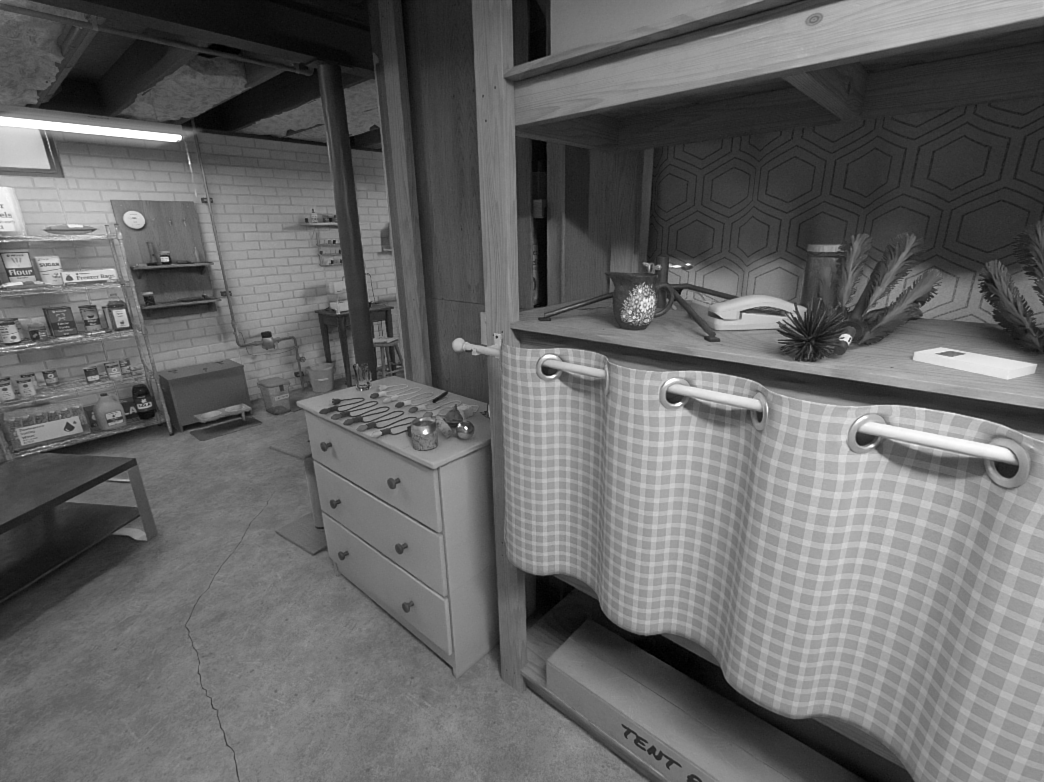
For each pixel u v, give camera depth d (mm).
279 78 3374
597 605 1656
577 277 1635
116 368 3523
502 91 1084
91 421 3570
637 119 1472
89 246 3541
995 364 736
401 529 1649
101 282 3385
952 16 634
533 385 1105
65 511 2478
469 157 1726
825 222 1364
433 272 2011
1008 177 1114
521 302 1730
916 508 724
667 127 1419
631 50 914
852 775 1161
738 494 891
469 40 1601
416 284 1996
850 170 1302
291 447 2356
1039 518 592
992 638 653
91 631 1929
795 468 762
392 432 1617
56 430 3347
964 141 1132
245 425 3981
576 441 1134
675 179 1554
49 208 3349
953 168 1148
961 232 1186
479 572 1665
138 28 2619
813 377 845
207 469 3250
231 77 2805
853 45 705
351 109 3359
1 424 3376
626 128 1501
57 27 2057
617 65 938
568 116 1046
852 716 865
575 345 1169
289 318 4693
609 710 1356
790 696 872
